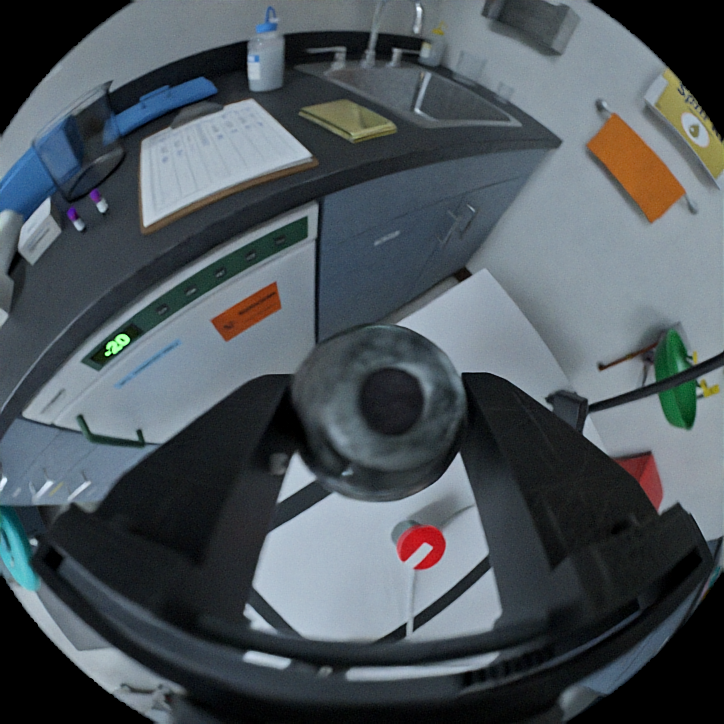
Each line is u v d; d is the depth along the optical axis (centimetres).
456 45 54.8
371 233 53.9
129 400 41.9
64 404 27.5
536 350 46.8
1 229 13.4
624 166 40.7
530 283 105.1
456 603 30.8
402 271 83.9
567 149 57.6
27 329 17.8
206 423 7.1
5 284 16.2
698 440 49.6
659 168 30.7
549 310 103.4
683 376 20.1
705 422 45.7
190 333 41.7
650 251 51.8
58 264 21.2
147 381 42.3
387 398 5.5
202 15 21.4
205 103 32.4
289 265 45.5
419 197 52.0
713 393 34.5
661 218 42.3
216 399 71.7
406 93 63.2
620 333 76.7
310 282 55.0
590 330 89.2
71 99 16.8
